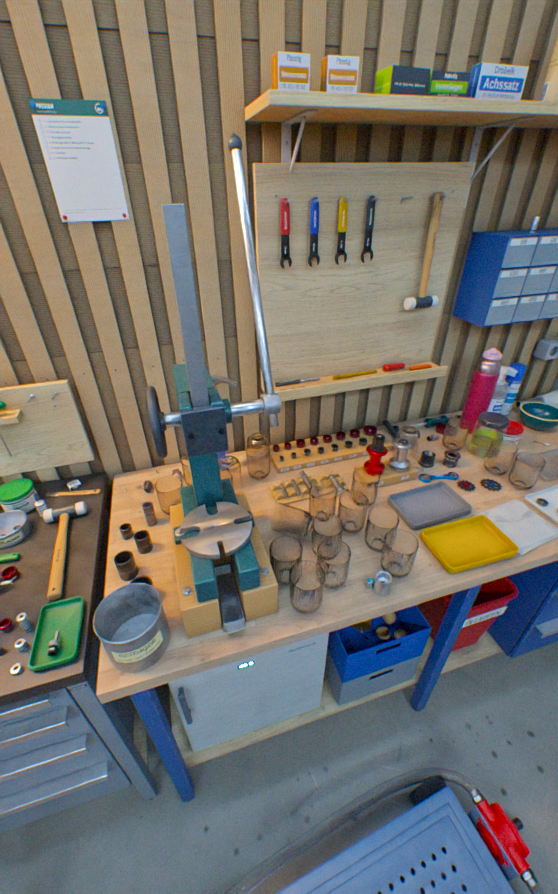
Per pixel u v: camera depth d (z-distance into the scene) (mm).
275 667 1051
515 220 1207
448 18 886
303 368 1209
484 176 1095
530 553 953
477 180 1105
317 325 1144
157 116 818
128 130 831
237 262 1021
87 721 893
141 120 814
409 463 1188
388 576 858
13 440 1062
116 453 1218
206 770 1320
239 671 1005
